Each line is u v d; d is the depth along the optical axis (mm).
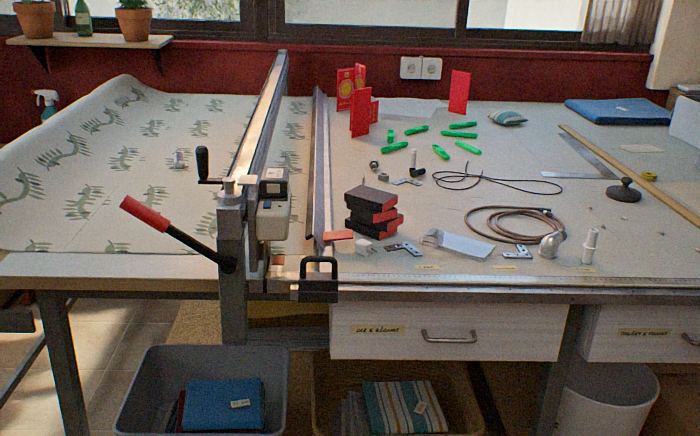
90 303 2618
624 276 1187
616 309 1198
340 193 1539
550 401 1351
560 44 2565
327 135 1944
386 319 1196
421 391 1696
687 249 1305
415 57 2525
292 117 2198
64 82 2548
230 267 1050
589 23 2439
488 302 1137
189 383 1680
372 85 2582
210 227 1328
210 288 1139
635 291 1147
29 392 2095
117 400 2073
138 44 2278
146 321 2507
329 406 1799
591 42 2469
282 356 1755
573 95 2620
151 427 1701
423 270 1184
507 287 1145
